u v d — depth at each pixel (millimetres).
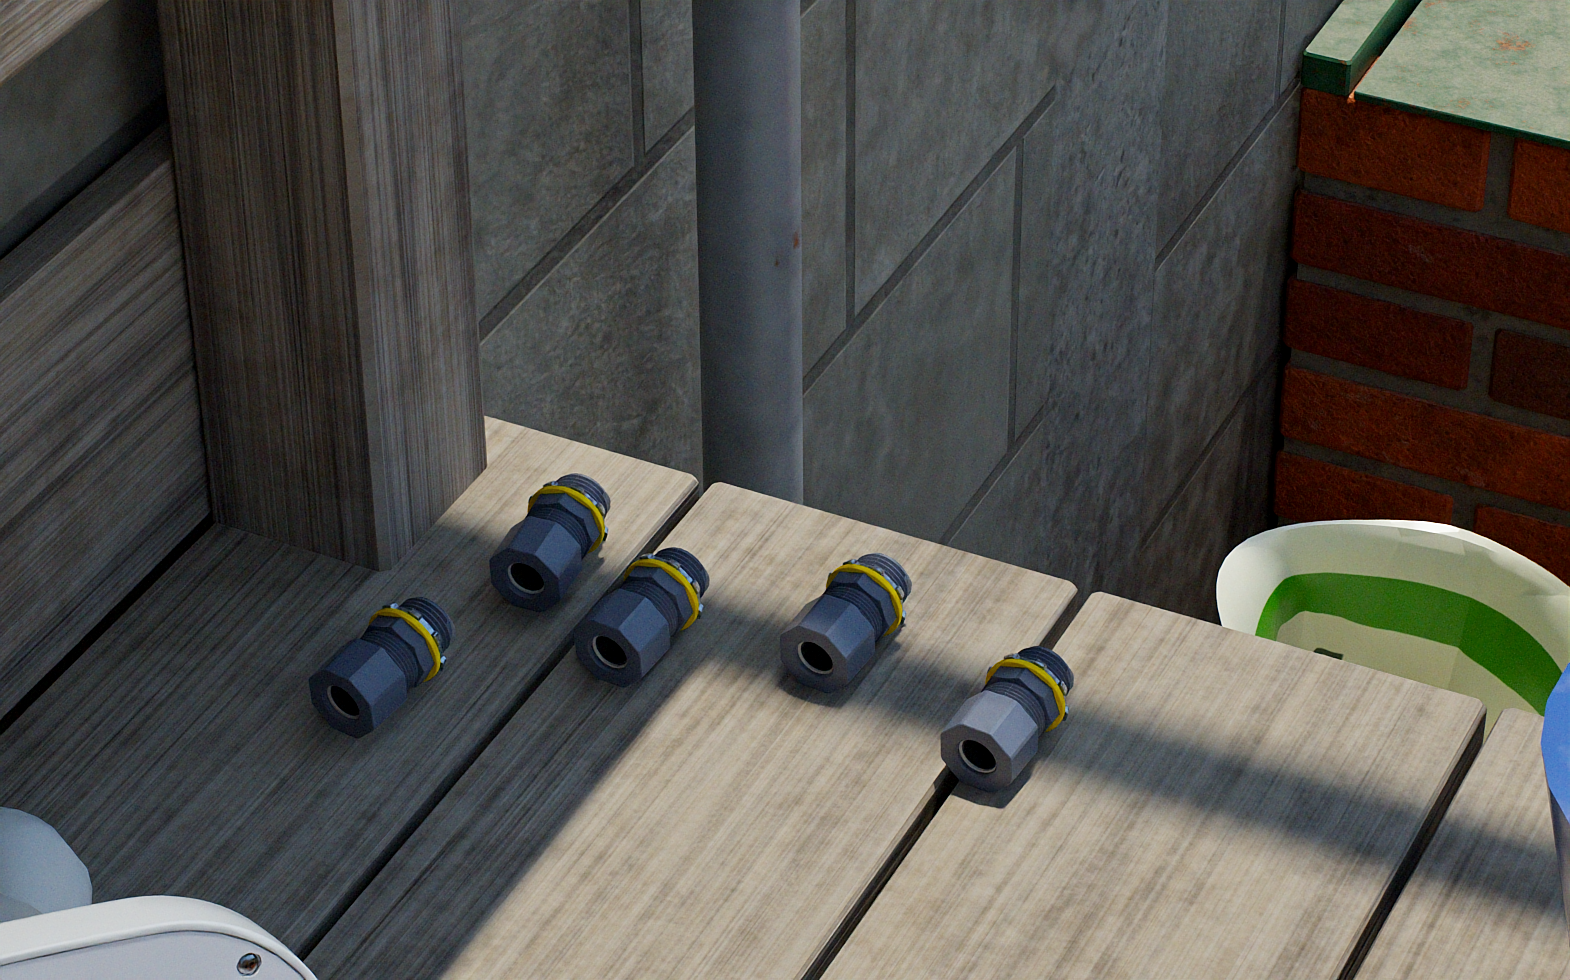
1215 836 1249
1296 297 2599
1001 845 1246
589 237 1649
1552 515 2606
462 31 1504
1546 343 2535
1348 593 2244
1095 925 1217
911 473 2064
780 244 1625
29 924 828
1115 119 2217
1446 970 1200
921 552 1366
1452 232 2520
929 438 2075
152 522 1350
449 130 1317
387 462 1337
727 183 1605
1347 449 2644
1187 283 2417
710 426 1682
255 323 1322
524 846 1247
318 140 1267
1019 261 2134
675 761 1279
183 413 1351
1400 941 1210
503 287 1589
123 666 1319
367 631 1300
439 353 1351
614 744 1286
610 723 1294
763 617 1338
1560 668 2181
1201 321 2464
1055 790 1267
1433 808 1265
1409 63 2516
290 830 1254
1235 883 1232
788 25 1572
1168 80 2285
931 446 2081
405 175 1298
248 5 1250
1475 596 2218
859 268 1928
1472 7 2572
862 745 1285
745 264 1626
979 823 1255
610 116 1638
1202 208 2406
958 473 2132
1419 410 2602
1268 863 1239
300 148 1272
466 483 1395
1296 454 2671
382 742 1287
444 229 1332
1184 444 2498
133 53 1304
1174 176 2340
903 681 1310
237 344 1331
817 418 1929
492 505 1389
